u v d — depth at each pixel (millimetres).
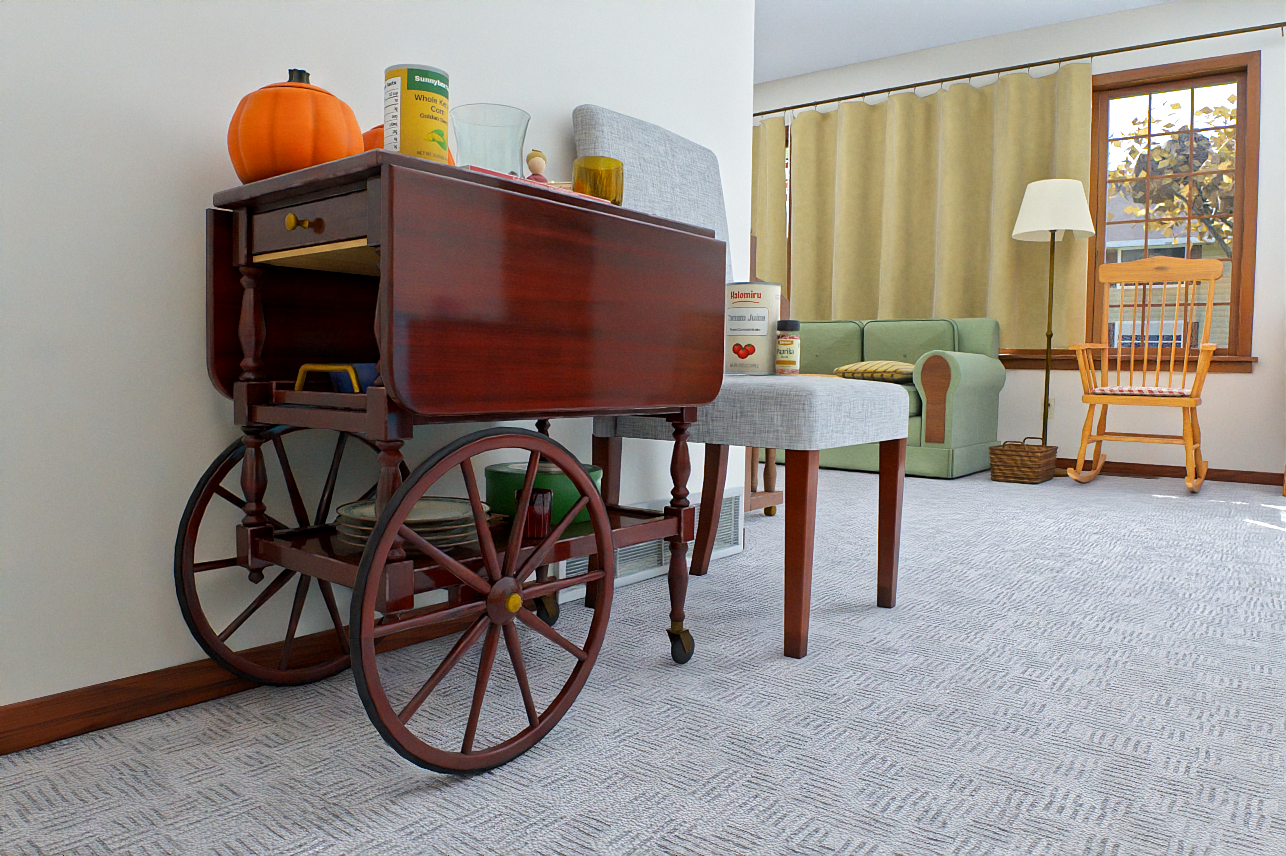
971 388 4204
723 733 1167
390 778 1015
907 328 4694
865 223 5251
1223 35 4005
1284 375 4010
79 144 1065
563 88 1745
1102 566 2232
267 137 1081
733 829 915
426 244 926
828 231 5461
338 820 913
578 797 981
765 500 2896
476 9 1557
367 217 948
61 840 843
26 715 1041
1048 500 3452
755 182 5777
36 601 1057
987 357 4509
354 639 879
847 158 5199
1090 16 4457
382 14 1403
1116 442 4497
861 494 3557
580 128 1707
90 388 1095
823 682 1367
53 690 1076
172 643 1196
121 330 1122
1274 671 1409
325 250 1022
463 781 1013
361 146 1164
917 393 4188
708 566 2101
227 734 1120
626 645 1542
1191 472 3616
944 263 4862
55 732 1069
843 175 5219
